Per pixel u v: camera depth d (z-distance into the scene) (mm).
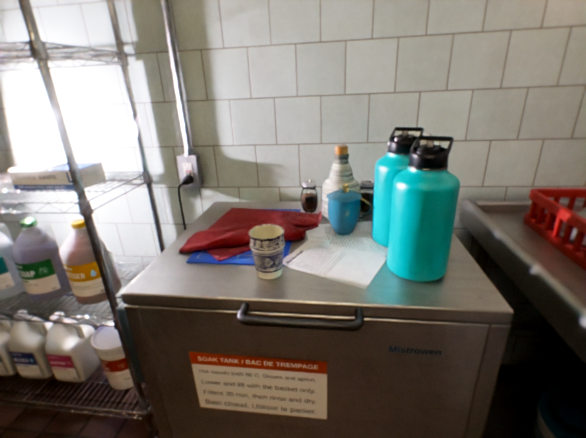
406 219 634
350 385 694
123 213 1341
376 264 743
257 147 1163
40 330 1367
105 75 1138
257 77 1074
